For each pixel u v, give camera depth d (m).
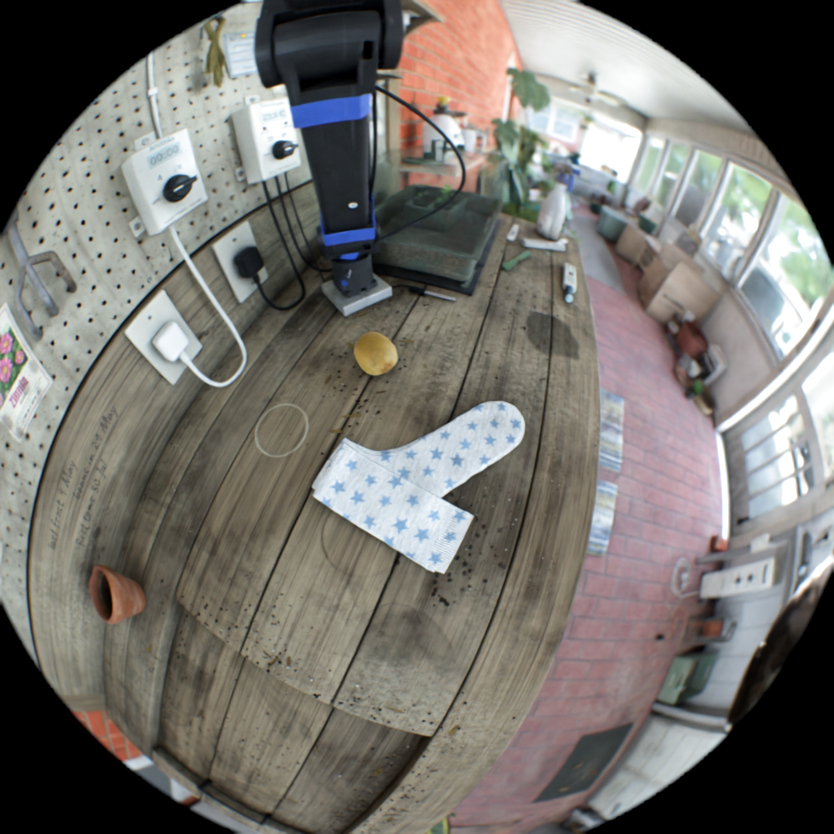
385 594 0.226
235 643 0.185
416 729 0.151
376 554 0.244
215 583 0.216
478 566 0.239
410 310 0.404
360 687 0.176
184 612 0.212
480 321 0.392
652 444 1.243
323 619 0.211
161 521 0.241
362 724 0.169
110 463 0.198
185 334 0.270
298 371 0.345
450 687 0.177
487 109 1.158
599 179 3.236
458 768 0.116
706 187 0.947
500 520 0.260
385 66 0.067
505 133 1.028
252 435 0.301
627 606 0.838
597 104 1.733
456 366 0.350
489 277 0.453
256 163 0.221
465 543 0.250
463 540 0.251
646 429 1.291
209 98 0.095
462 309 0.404
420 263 0.428
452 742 0.139
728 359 1.191
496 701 0.165
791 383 0.471
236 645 0.184
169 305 0.228
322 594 0.223
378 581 0.232
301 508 0.266
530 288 0.444
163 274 0.212
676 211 1.753
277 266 0.394
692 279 1.276
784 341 0.505
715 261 1.223
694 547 0.914
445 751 0.132
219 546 0.236
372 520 0.252
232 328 0.332
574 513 0.260
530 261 0.496
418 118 0.576
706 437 1.258
